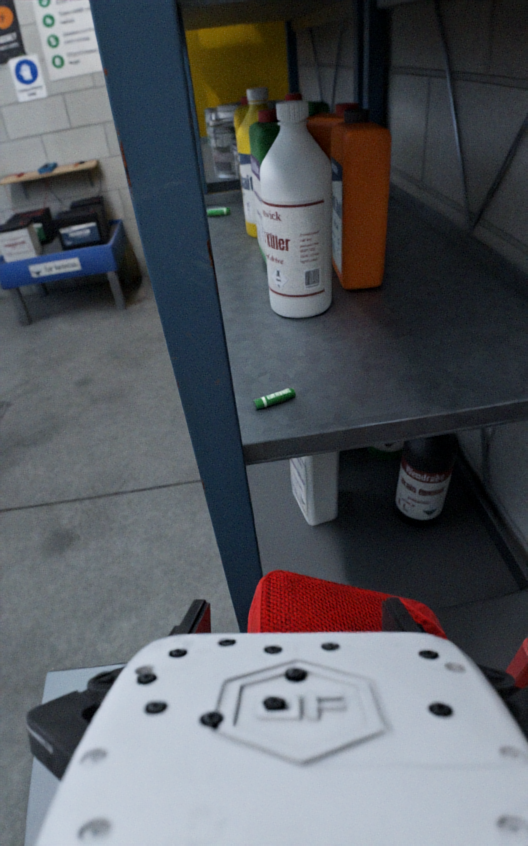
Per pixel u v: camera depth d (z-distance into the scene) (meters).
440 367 0.479
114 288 2.778
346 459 0.942
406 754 0.080
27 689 1.162
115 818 0.067
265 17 1.341
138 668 0.120
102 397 2.166
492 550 0.751
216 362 0.285
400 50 0.841
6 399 2.232
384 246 0.591
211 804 0.070
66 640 1.267
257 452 0.391
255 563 0.428
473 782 0.072
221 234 0.867
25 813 0.929
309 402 0.454
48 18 2.240
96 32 0.174
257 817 0.066
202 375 0.290
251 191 0.774
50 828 0.066
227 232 0.873
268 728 0.092
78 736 0.119
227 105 1.407
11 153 2.661
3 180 2.645
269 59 1.720
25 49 2.319
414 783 0.072
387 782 0.073
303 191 0.485
